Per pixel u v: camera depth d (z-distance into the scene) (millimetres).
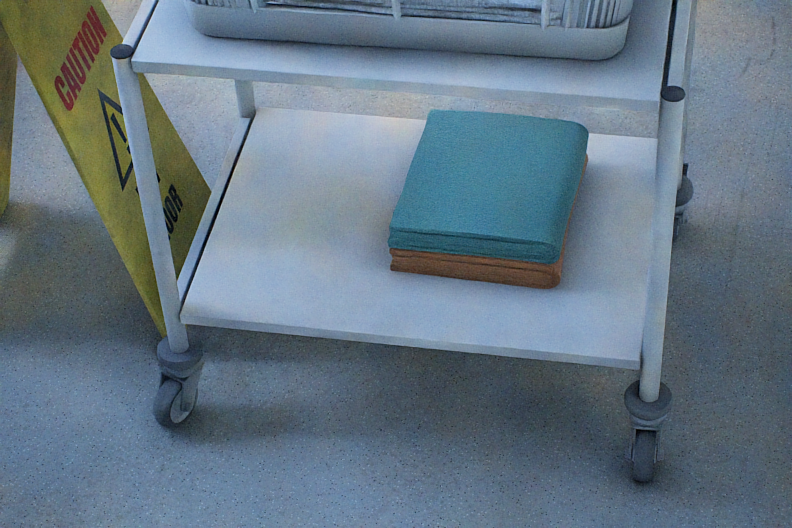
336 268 2356
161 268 2251
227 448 2400
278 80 1996
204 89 2967
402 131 2554
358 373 2488
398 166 2499
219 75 2006
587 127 2851
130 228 2432
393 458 2374
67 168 2836
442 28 1968
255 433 2417
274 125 2577
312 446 2396
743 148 2797
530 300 2297
